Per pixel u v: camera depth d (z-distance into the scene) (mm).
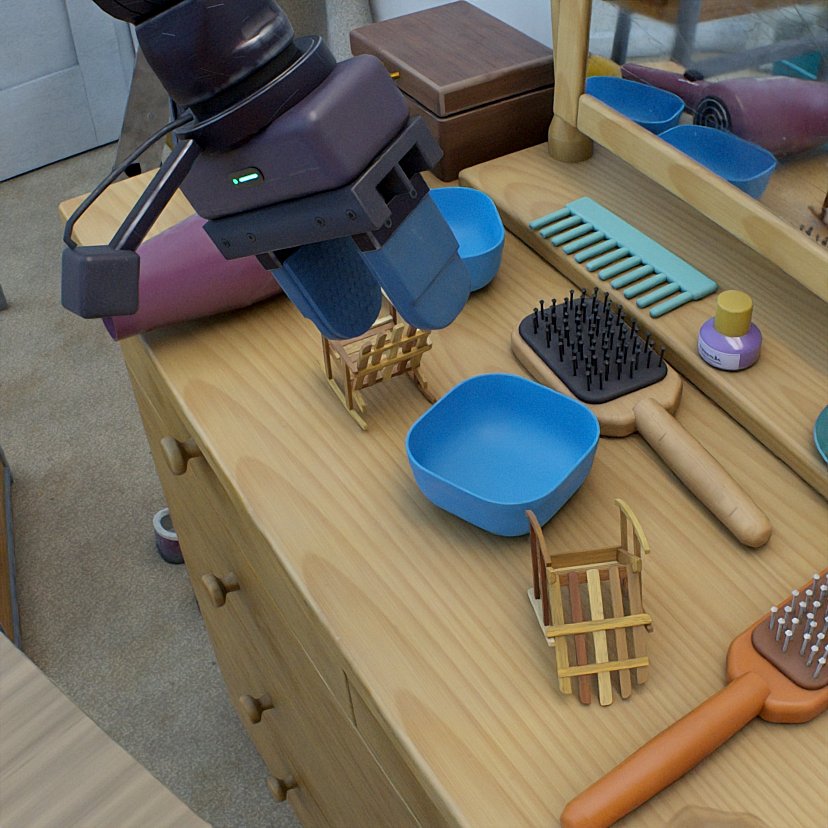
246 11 431
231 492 749
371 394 795
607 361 744
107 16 2710
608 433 742
